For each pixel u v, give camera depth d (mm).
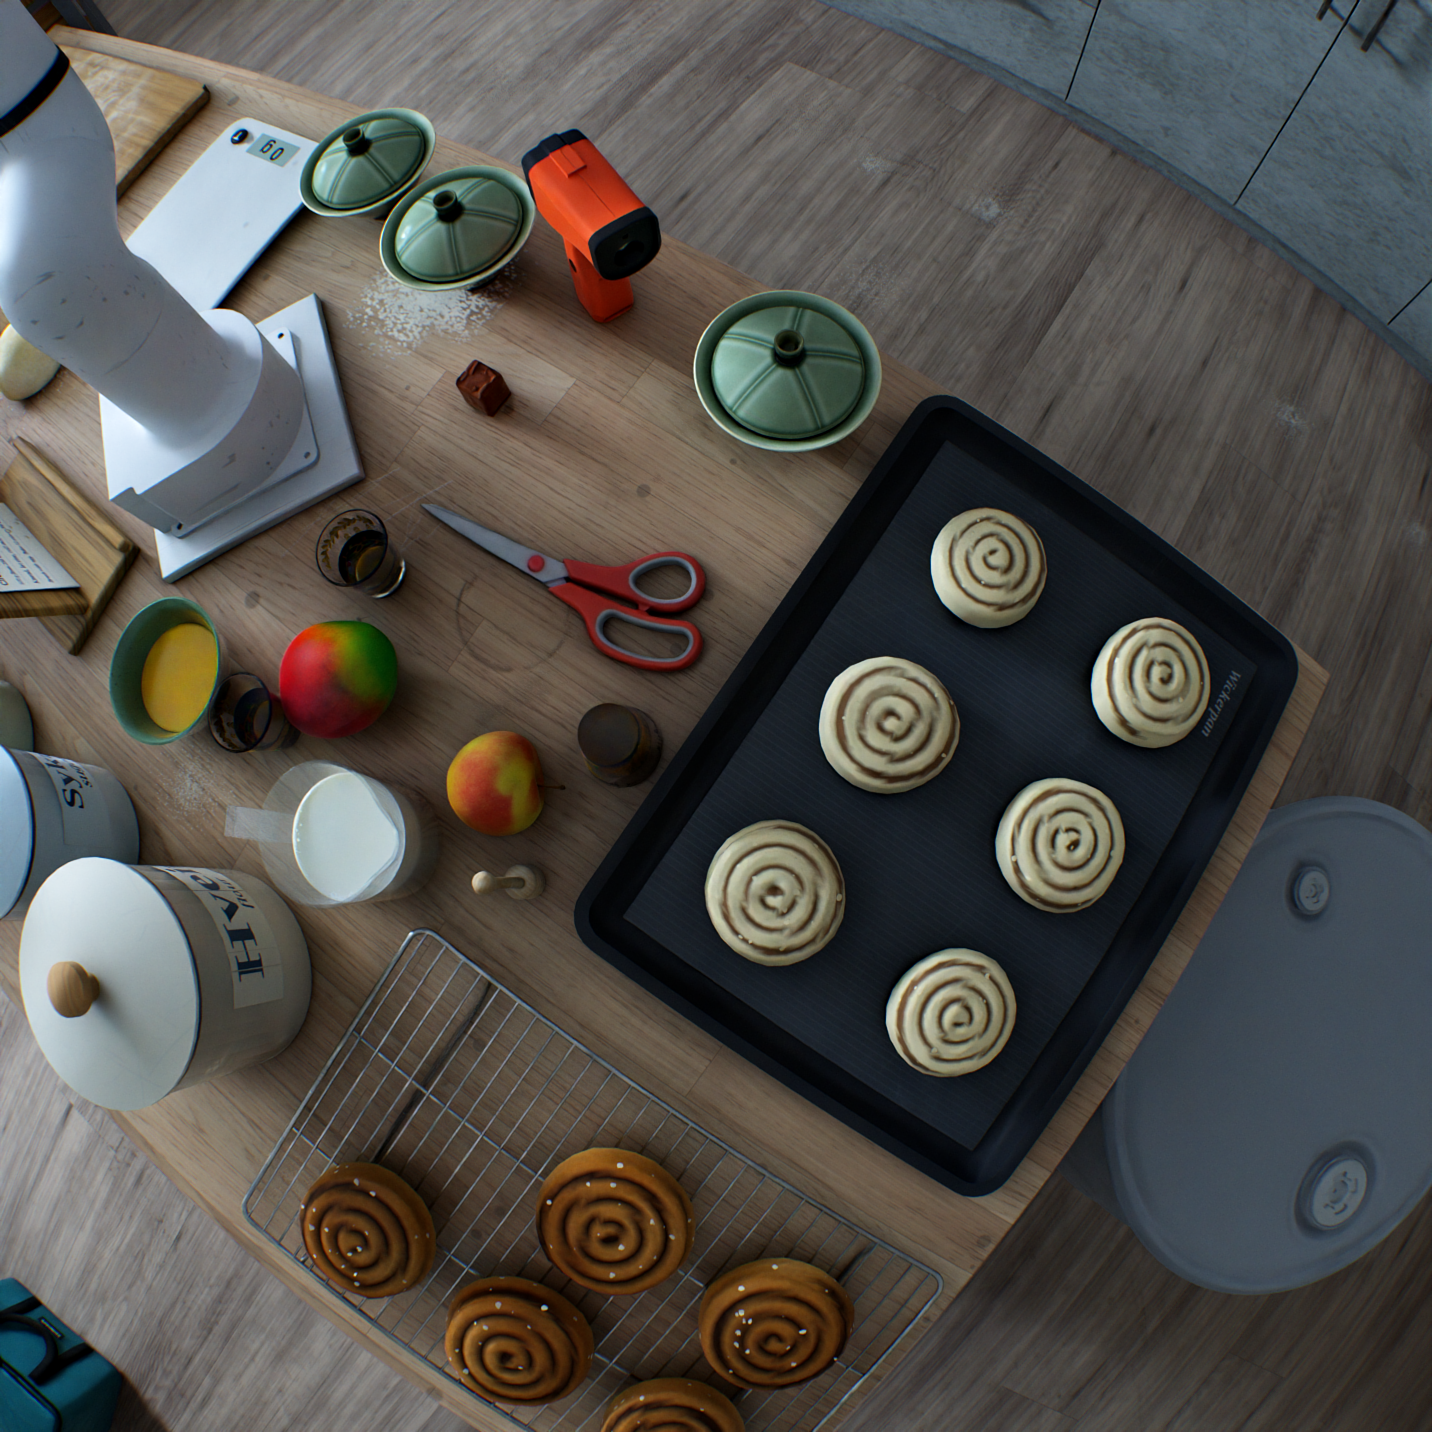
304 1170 563
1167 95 1359
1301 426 1528
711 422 623
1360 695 1449
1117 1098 700
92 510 618
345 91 1768
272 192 661
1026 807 543
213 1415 1352
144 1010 425
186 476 559
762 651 580
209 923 476
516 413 632
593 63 1730
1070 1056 539
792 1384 481
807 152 1660
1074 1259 1341
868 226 1626
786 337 535
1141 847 562
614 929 573
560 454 625
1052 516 596
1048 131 1650
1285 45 1064
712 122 1683
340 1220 503
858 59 1698
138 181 702
